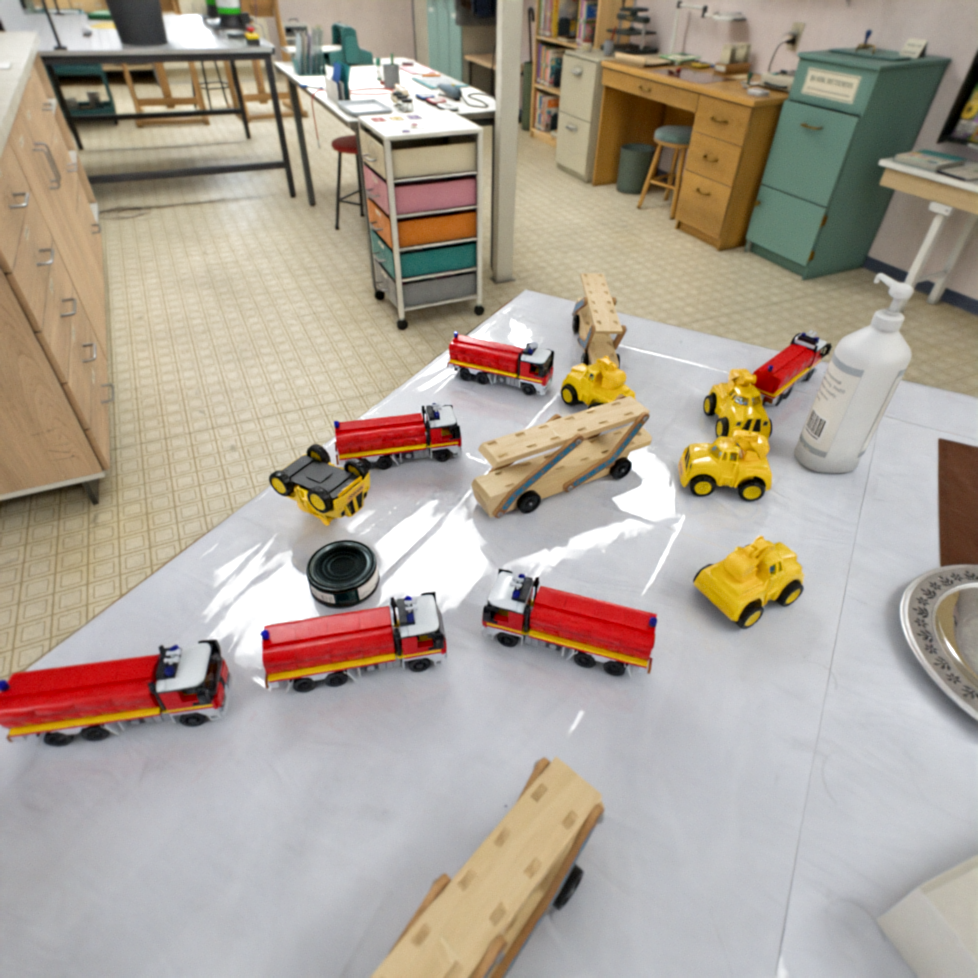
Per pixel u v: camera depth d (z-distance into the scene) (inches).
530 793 19.65
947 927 18.38
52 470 72.85
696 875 21.76
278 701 26.34
